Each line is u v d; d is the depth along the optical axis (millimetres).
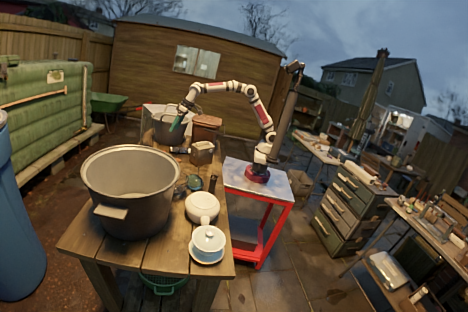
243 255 1273
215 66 6407
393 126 6318
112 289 539
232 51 3505
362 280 1343
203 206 606
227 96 3882
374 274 1091
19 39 1144
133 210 413
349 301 1132
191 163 1015
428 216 937
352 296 1178
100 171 512
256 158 1034
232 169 1212
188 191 782
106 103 2508
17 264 471
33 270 576
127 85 3398
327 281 1311
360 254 1286
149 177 654
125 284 907
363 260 1224
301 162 3889
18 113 913
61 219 1096
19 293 447
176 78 3544
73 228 419
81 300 686
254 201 2189
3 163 436
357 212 1401
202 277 457
